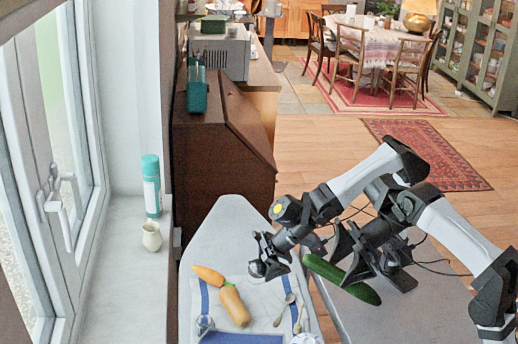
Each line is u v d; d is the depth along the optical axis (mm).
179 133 1888
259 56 3191
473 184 3584
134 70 1381
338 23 4712
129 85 1404
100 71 1365
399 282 1258
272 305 1223
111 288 1201
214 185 2043
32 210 804
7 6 411
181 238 2083
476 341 1073
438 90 5662
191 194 2051
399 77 5972
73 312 1025
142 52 1356
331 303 1196
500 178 3713
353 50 4778
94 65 1316
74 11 1150
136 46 1343
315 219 1061
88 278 1192
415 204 830
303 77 5656
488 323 732
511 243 2905
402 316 1155
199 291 1251
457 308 1181
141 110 1454
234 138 1936
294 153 3866
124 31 1313
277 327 1154
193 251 1400
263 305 1221
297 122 4430
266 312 1199
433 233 821
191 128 1884
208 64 2585
